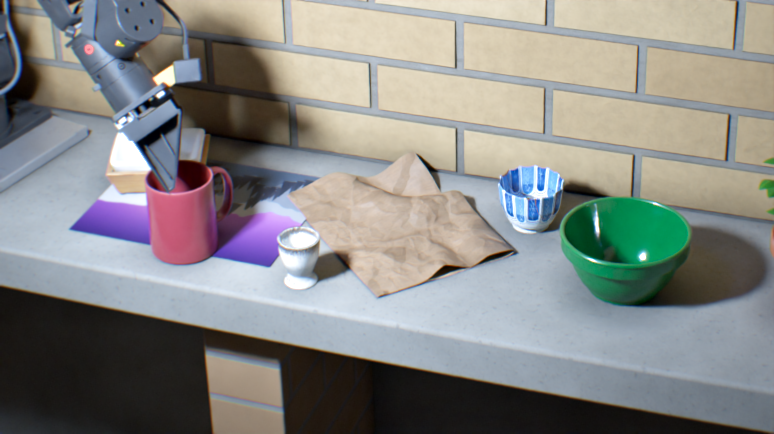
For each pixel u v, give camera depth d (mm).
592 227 2070
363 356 2011
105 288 2087
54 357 2642
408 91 2249
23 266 2113
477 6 2168
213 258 2097
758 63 2088
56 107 2433
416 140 2278
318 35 2255
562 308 2006
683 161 2178
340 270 2076
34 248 2113
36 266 2107
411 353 1989
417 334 1974
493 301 2019
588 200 2219
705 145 2155
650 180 2199
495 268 2080
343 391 2350
